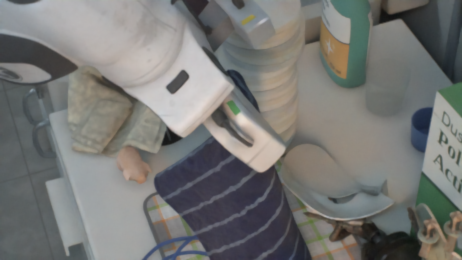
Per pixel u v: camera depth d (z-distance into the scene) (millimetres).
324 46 1301
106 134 1222
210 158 959
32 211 2252
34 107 2501
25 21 687
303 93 1296
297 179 1135
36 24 685
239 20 790
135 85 767
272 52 1066
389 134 1237
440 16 1419
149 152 1193
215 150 950
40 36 707
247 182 955
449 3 1381
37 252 2167
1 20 711
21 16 681
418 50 1351
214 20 808
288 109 1168
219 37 815
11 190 2301
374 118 1258
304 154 1183
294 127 1196
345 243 1111
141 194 1178
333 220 1089
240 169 949
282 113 1163
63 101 1316
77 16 677
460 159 939
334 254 1101
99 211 1161
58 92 1306
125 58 734
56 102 1327
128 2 700
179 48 756
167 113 753
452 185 973
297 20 1068
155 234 1129
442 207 1011
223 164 953
